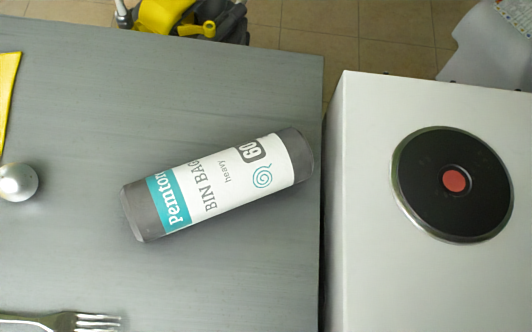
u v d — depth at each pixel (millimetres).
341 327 467
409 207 513
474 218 515
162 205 433
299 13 1808
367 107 569
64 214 482
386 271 487
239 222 501
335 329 491
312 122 564
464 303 483
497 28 1426
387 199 521
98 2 1712
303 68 596
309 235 505
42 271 457
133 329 446
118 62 565
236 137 543
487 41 1453
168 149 526
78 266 463
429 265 495
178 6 821
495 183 537
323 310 561
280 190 522
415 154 540
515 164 560
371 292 476
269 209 511
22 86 536
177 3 823
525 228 527
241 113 557
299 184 528
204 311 460
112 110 538
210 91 565
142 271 468
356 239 497
